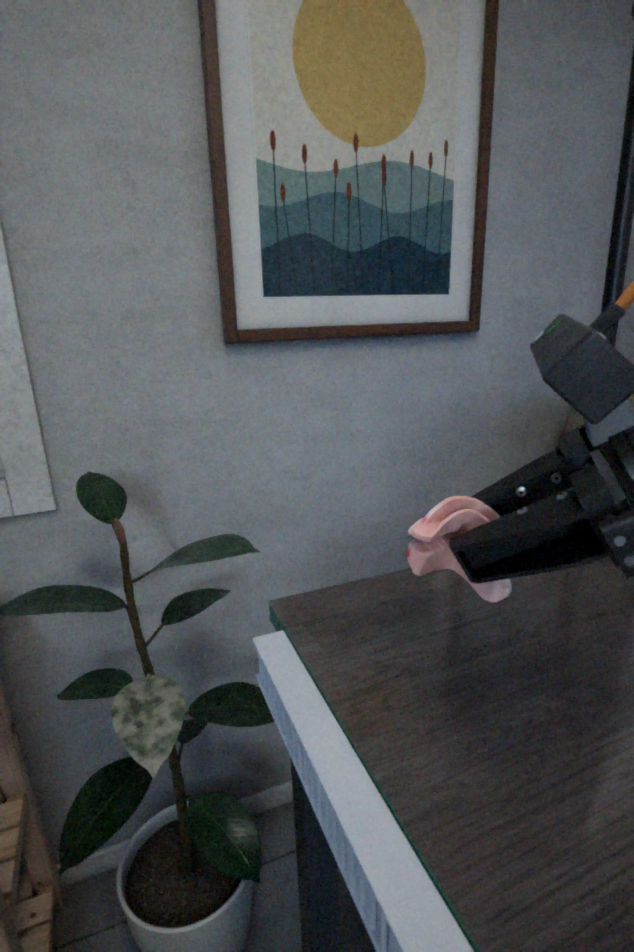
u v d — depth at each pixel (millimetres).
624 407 244
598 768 315
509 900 245
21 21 692
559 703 369
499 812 290
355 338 1022
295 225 903
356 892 285
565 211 1130
